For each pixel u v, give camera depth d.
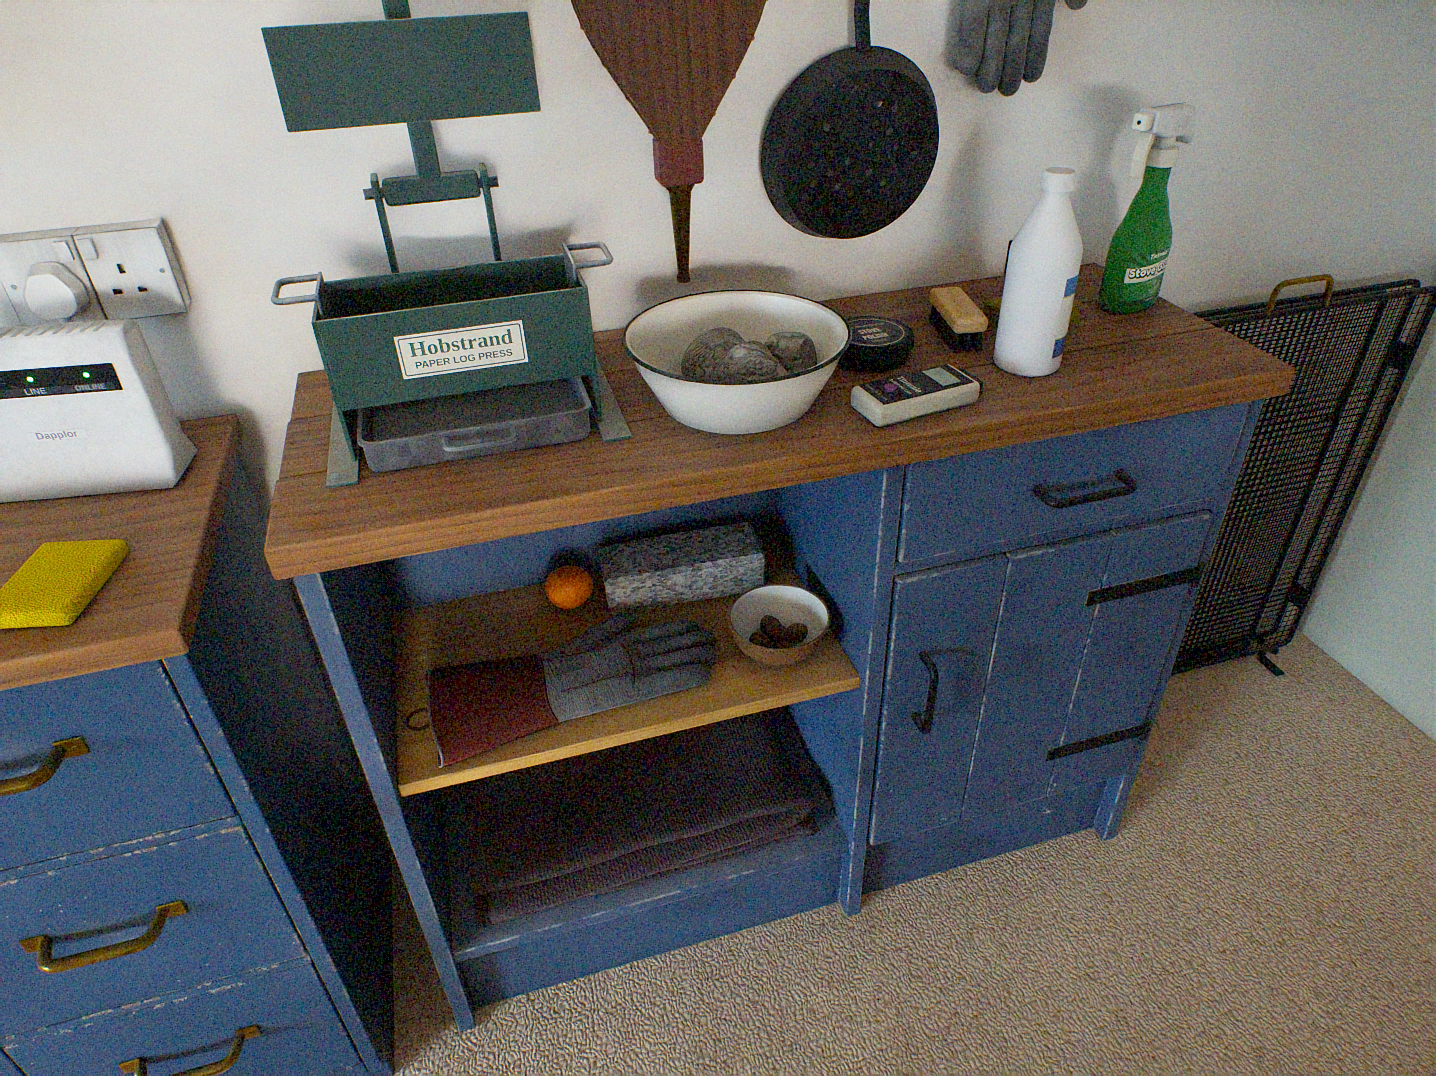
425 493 0.827
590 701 1.053
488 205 0.905
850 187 1.056
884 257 1.170
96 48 0.832
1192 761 1.584
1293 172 1.279
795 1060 1.202
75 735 0.764
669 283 1.107
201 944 0.938
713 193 1.063
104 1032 0.967
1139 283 1.092
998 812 1.375
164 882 0.878
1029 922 1.350
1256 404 1.025
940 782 1.235
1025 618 1.101
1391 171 1.327
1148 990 1.265
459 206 0.993
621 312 1.110
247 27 0.855
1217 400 0.982
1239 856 1.432
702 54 0.914
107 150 0.876
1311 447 1.549
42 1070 0.971
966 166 1.135
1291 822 1.480
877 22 1.013
